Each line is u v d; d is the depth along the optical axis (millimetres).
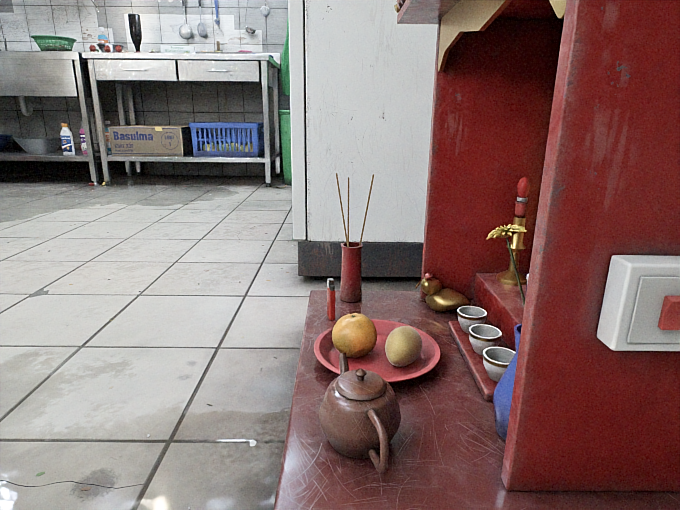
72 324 1108
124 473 653
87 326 1099
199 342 1028
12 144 3561
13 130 3672
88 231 1972
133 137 3187
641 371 434
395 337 692
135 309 1197
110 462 673
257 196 2849
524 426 452
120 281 1394
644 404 445
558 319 418
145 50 3501
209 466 668
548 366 433
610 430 454
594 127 369
